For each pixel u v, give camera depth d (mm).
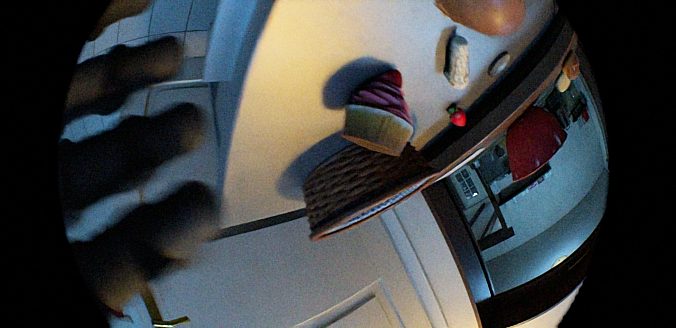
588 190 986
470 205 7594
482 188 7111
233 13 146
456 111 336
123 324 390
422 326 606
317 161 310
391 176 273
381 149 190
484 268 637
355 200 281
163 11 460
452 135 564
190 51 741
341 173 295
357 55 157
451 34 166
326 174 310
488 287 608
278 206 421
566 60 158
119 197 359
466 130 536
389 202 477
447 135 533
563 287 209
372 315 571
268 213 435
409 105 276
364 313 566
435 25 149
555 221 1621
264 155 232
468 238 662
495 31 75
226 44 174
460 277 572
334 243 661
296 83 159
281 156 251
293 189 370
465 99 350
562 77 264
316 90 177
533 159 372
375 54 163
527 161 394
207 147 618
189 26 623
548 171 1662
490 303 537
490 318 492
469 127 527
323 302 531
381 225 794
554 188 1682
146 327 213
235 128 171
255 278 485
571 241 894
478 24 78
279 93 160
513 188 2312
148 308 259
